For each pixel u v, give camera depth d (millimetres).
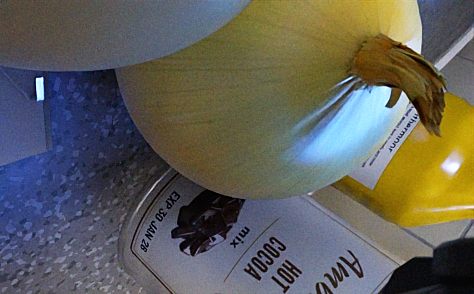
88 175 169
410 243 299
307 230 171
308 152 105
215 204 181
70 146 156
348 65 92
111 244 199
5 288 166
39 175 153
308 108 97
